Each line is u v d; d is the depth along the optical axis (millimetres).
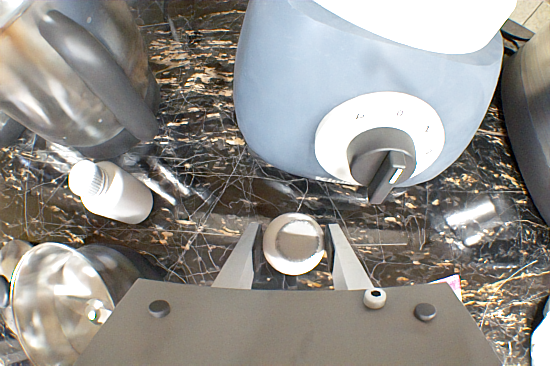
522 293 223
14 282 132
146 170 247
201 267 227
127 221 215
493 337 210
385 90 135
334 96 143
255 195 245
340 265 126
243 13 303
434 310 61
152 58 282
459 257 234
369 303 68
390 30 113
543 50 190
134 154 251
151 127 167
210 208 240
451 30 102
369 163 152
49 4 90
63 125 162
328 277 228
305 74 139
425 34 108
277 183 248
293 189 247
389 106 136
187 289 76
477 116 147
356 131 154
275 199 244
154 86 250
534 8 296
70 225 229
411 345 53
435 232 240
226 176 248
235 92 203
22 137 253
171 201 241
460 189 253
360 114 142
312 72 137
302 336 60
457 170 258
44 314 158
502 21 99
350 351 54
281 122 171
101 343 51
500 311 218
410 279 228
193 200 242
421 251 235
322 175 212
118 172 181
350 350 54
